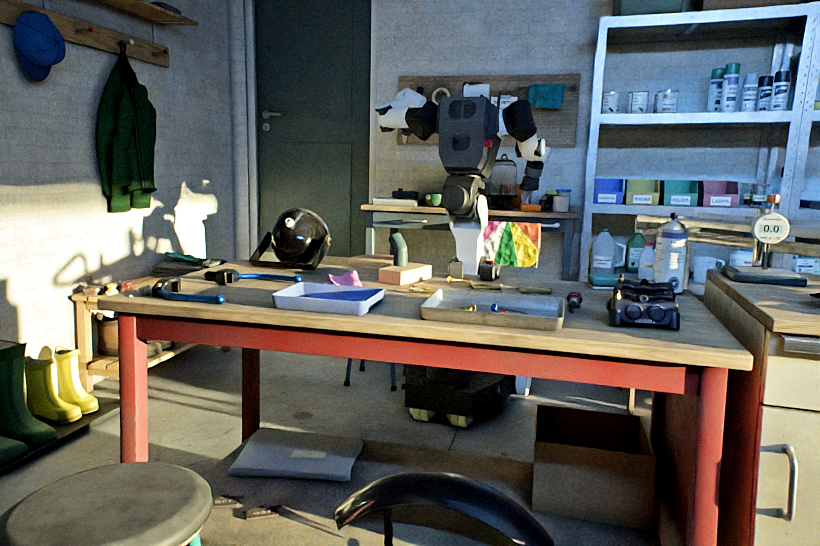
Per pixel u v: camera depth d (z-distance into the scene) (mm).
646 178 3739
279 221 1826
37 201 2829
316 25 4127
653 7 3229
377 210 3660
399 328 1228
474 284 1601
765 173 3585
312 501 1569
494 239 3344
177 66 3710
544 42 3772
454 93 3912
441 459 1799
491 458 1815
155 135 3444
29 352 2841
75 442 2584
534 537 1363
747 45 3540
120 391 1420
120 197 3225
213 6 4038
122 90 3187
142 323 1391
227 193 4291
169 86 3647
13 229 2726
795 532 1150
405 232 4122
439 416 2882
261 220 4406
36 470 2369
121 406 1425
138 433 1432
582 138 3791
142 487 1101
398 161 4071
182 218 3821
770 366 1121
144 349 1429
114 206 3206
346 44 4097
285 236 1780
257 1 4203
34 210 2817
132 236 3410
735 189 3302
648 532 1493
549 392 3228
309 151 4252
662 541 1627
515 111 2845
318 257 1766
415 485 1411
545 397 3157
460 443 2616
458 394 2713
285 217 1822
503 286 1628
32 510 1039
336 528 1460
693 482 1159
